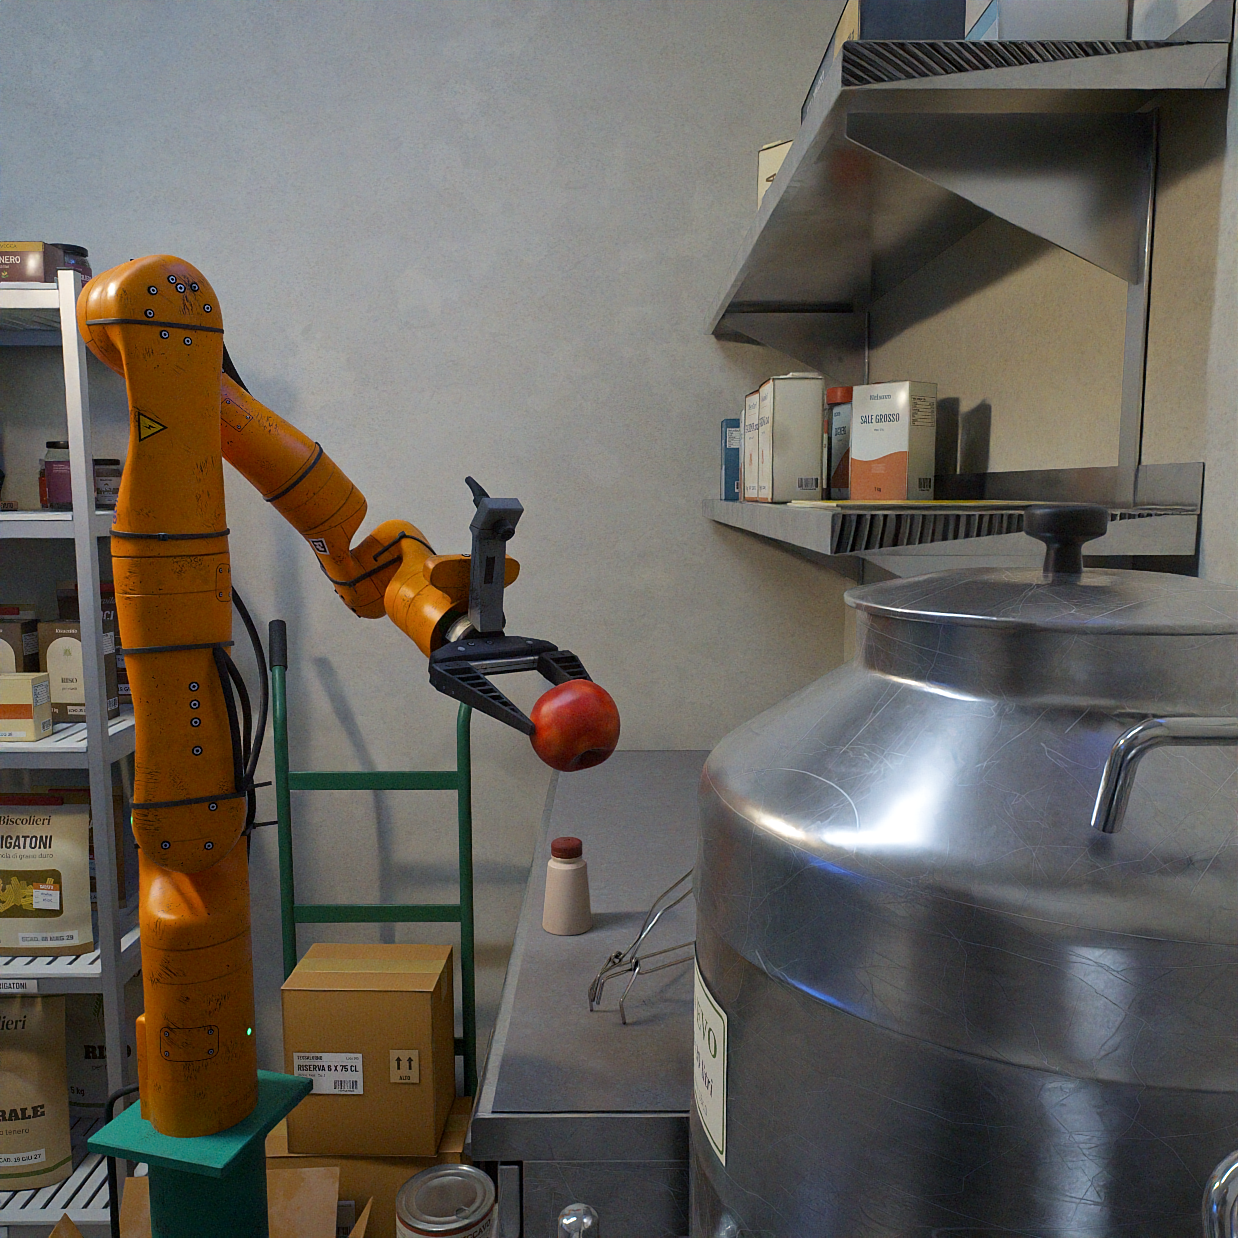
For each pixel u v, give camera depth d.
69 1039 2.085
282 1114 0.960
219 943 0.912
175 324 0.829
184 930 0.895
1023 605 0.444
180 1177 0.916
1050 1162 0.375
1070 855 0.377
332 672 2.172
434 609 0.924
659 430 2.117
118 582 0.858
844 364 1.964
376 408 2.109
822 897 0.418
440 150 2.052
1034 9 0.957
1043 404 1.157
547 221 2.068
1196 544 0.853
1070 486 1.080
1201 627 0.415
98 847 1.739
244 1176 0.942
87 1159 1.982
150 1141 0.911
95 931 1.929
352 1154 1.841
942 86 0.806
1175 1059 0.359
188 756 0.869
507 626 2.162
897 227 1.364
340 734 2.187
